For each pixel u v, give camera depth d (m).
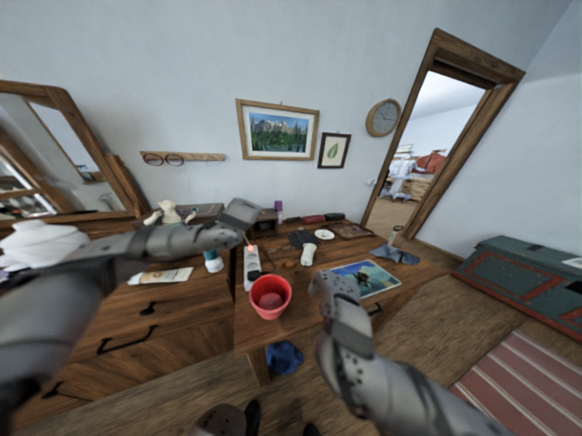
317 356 0.161
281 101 0.609
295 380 0.614
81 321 0.107
